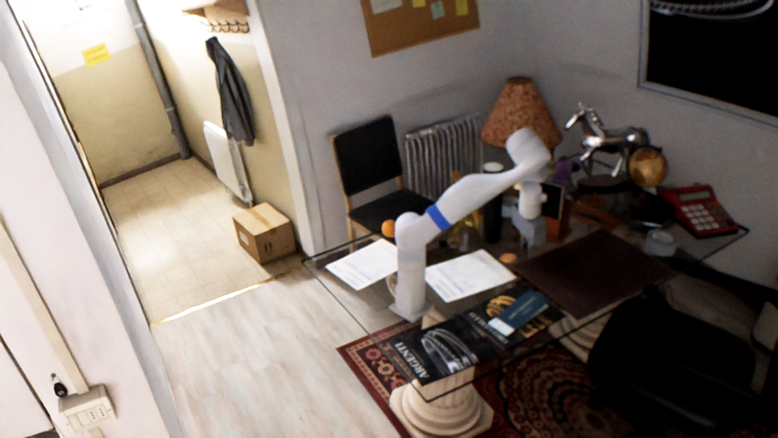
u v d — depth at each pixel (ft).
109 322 3.480
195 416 8.245
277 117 8.369
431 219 3.788
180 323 10.405
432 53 7.104
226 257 11.621
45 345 3.575
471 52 6.995
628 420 4.000
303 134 8.125
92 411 3.721
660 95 4.380
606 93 5.528
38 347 3.583
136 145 18.124
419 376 3.982
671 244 3.116
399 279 4.462
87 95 17.010
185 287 11.368
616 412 4.211
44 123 3.663
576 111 4.058
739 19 2.634
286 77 7.542
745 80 2.911
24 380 4.071
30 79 4.302
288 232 10.310
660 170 3.307
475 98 7.511
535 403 5.251
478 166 8.335
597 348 3.748
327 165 8.502
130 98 17.088
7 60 2.795
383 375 7.014
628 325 3.628
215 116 12.721
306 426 7.055
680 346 3.068
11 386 4.097
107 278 3.663
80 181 5.622
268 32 7.108
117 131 17.806
